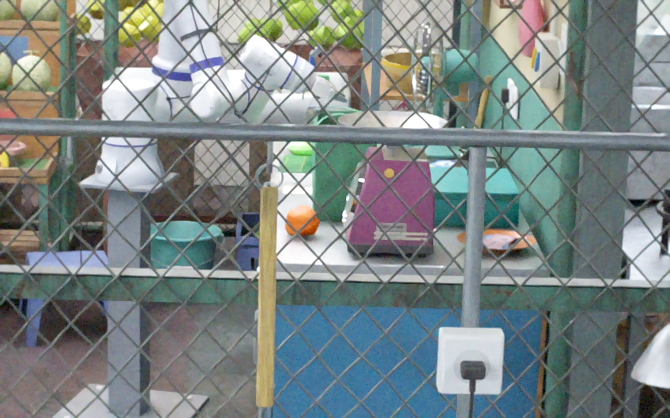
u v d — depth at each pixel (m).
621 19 3.975
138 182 5.315
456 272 4.295
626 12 3.971
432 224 4.331
